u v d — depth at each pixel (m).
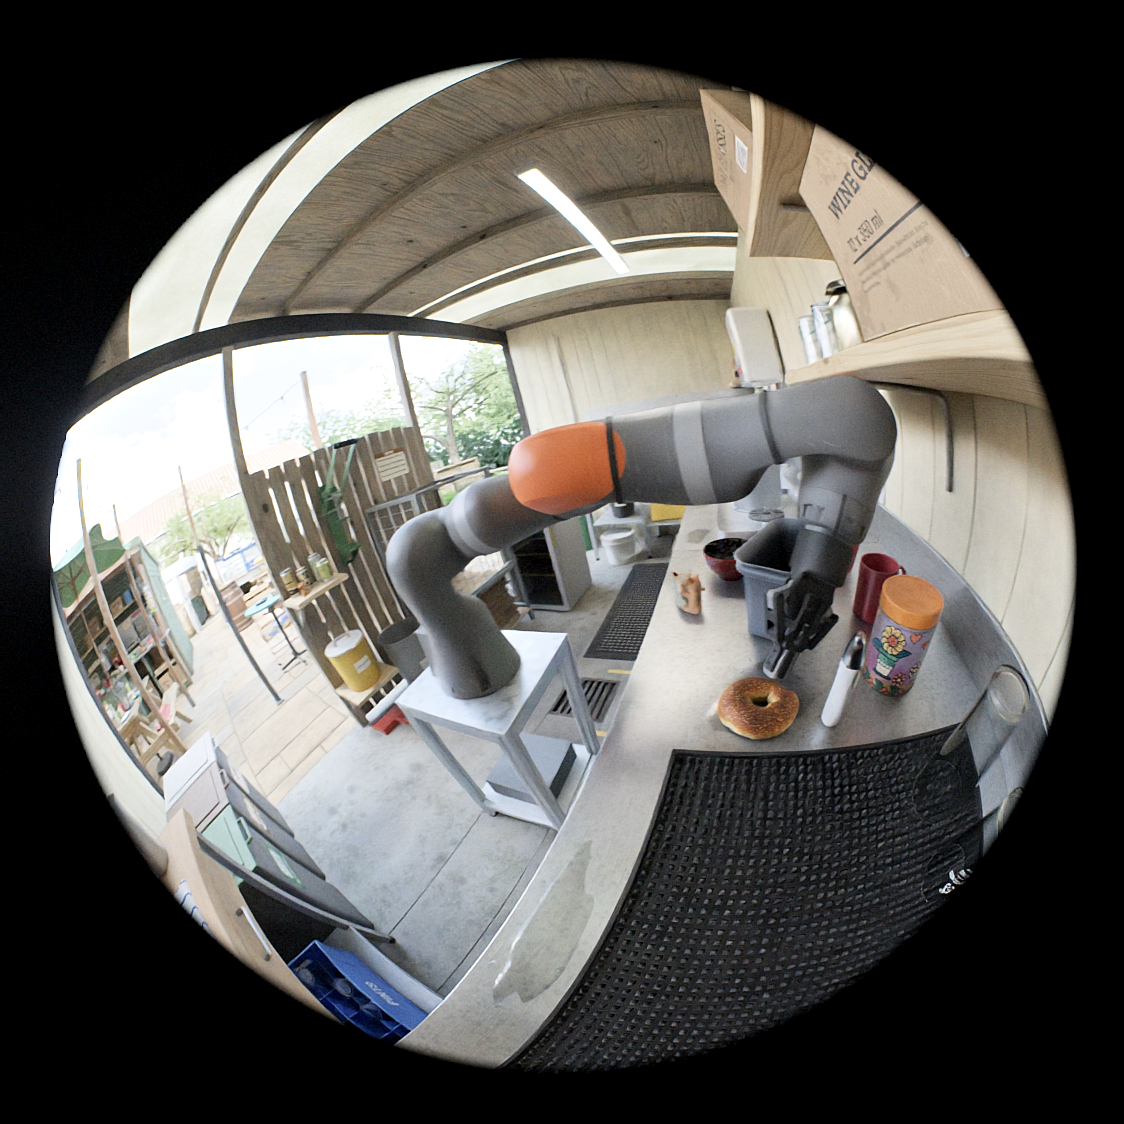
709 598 0.616
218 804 0.430
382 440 1.907
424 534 0.672
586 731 1.095
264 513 1.220
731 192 0.257
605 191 0.774
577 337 2.838
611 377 2.923
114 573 1.194
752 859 0.176
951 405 0.196
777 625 0.308
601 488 0.395
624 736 0.382
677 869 0.200
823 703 0.313
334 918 0.357
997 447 0.109
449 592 0.725
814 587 0.303
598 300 2.500
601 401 3.080
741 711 0.328
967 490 0.210
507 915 0.645
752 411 0.286
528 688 0.780
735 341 1.283
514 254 1.413
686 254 1.447
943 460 0.266
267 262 0.530
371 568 1.866
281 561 1.321
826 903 0.094
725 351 2.365
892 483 0.490
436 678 0.886
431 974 0.354
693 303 2.245
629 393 2.934
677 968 0.096
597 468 0.382
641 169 0.571
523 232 1.147
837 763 0.222
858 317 0.162
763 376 1.289
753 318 1.155
